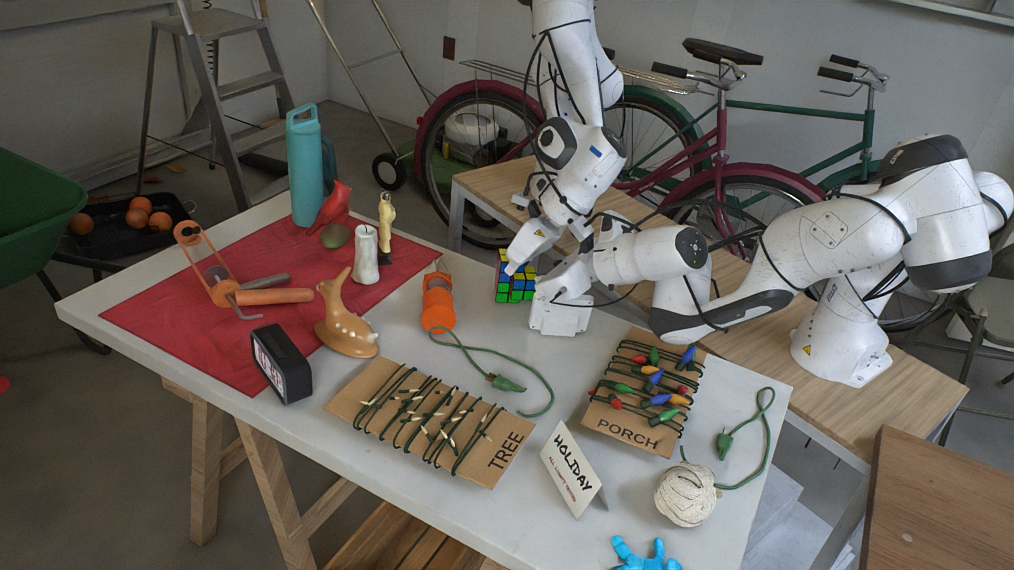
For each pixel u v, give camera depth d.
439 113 2.815
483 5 3.397
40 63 2.623
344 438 1.061
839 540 1.336
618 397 1.173
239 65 3.474
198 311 1.262
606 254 1.169
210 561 1.658
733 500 1.054
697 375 1.246
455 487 1.010
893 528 1.047
